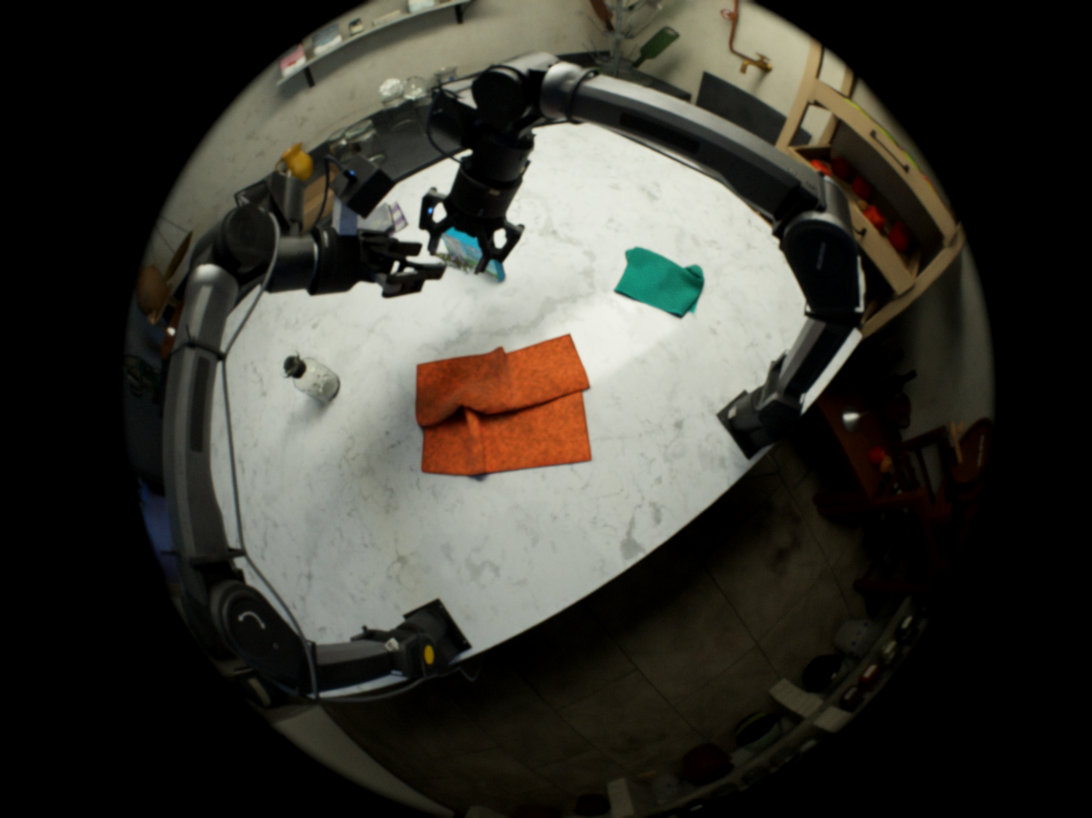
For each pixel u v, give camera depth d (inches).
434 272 14.60
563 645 44.36
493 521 19.07
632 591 47.09
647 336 22.59
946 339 21.67
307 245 9.23
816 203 6.03
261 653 3.62
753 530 49.09
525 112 7.89
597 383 21.61
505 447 20.29
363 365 22.47
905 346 31.19
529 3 25.60
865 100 11.55
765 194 6.92
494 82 7.03
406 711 38.45
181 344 4.30
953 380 21.98
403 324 23.41
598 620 45.83
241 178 25.91
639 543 18.46
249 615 4.00
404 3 15.15
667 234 25.65
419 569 18.08
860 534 46.39
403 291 12.84
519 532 18.85
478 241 15.26
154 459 33.64
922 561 29.08
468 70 36.50
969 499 12.10
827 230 5.94
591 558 18.28
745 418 18.32
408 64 29.52
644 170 28.71
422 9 16.18
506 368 21.28
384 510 19.24
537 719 39.17
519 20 29.37
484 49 33.46
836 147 24.30
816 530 47.92
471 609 17.32
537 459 20.03
